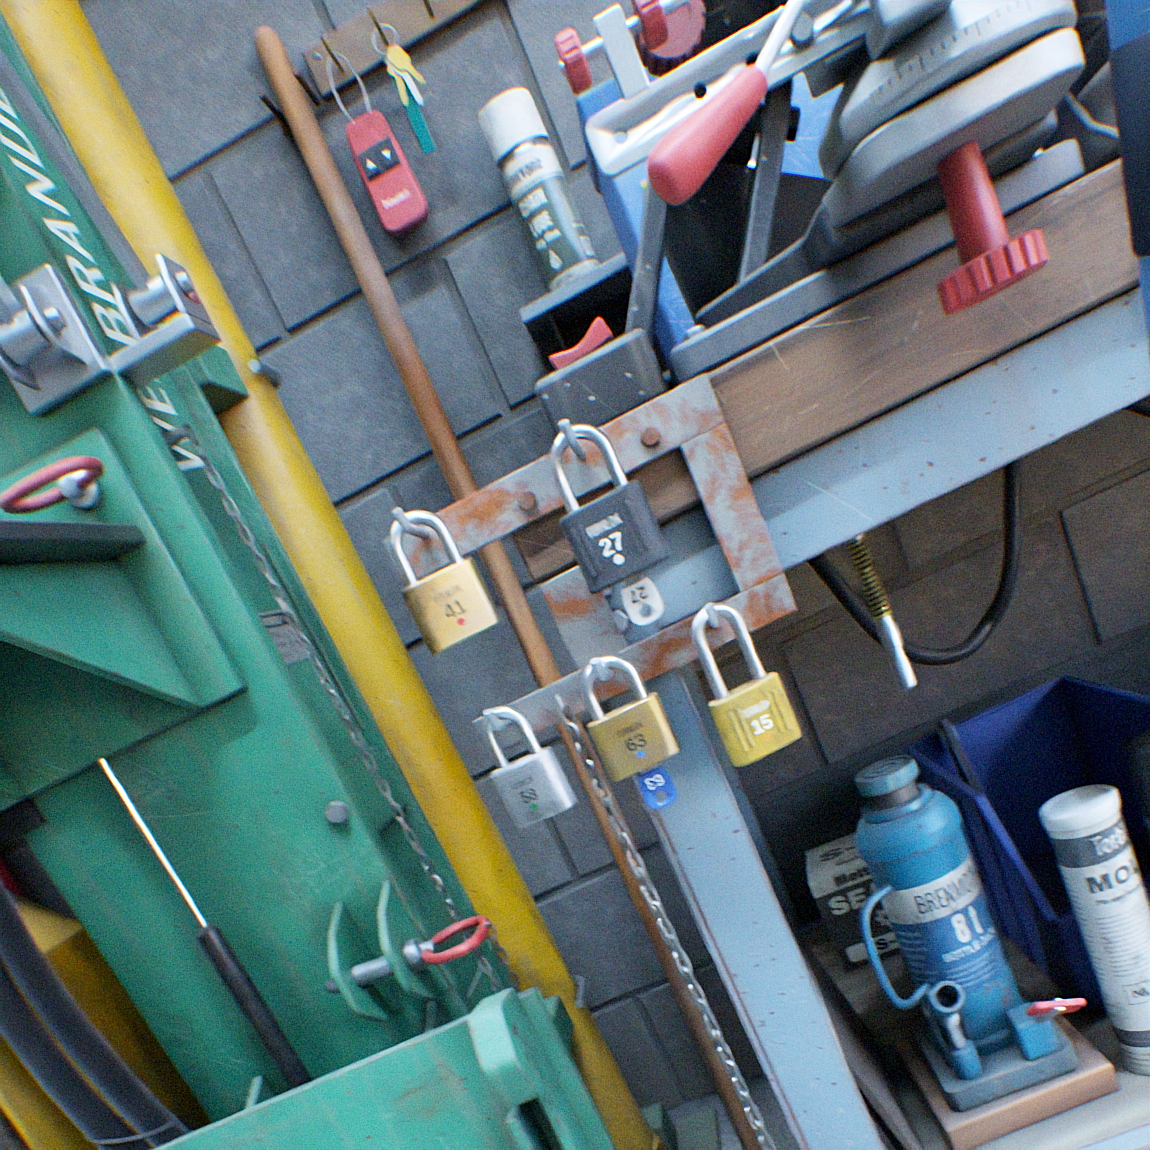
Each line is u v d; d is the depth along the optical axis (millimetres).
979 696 1425
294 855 956
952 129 482
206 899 974
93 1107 976
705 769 710
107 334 876
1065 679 1268
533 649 1279
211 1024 1018
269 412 1126
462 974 1082
